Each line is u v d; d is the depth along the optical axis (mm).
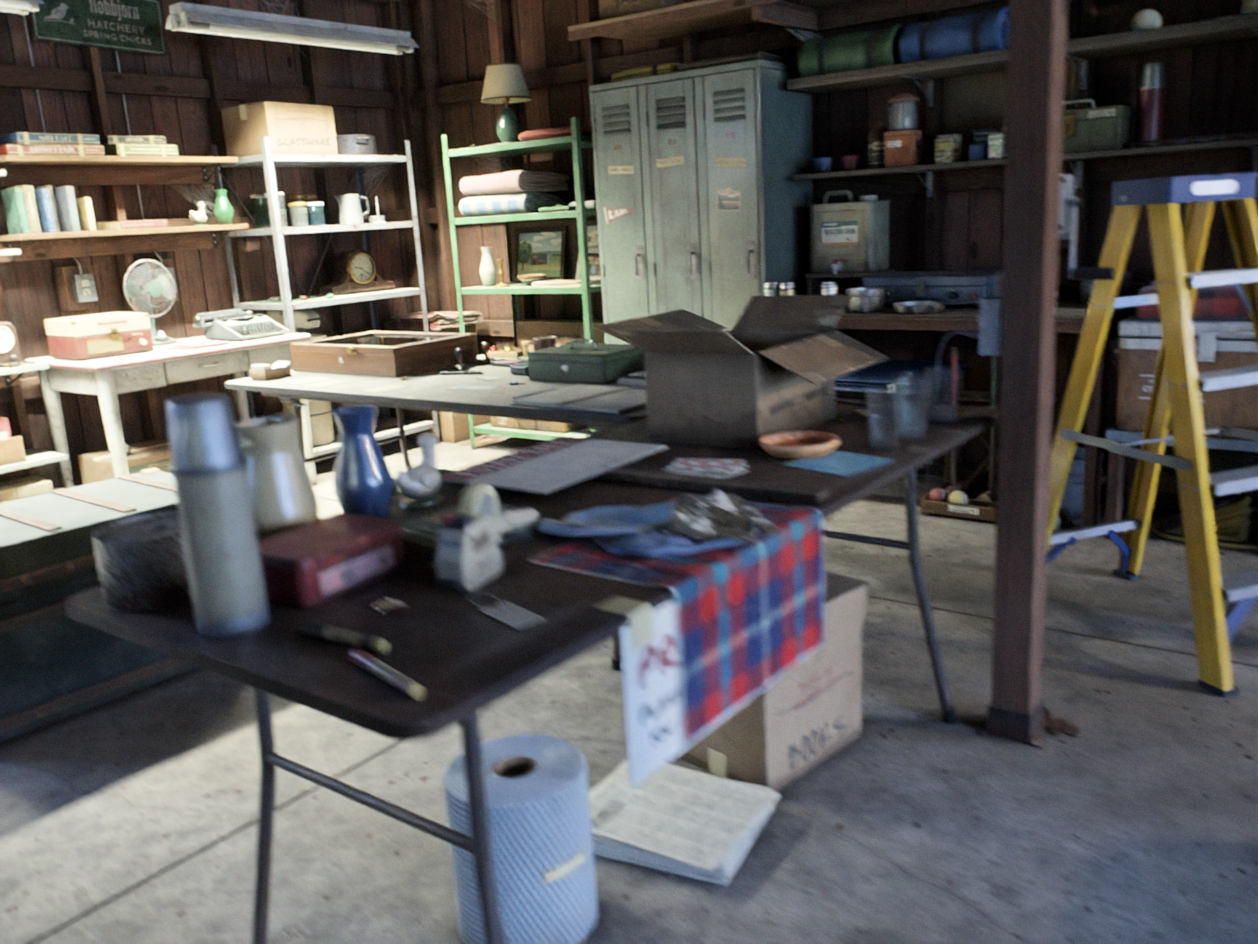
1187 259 2970
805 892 1937
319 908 1973
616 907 1926
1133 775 2259
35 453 4651
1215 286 3465
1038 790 2223
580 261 5175
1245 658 2781
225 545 1301
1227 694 2576
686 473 2016
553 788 1763
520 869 1749
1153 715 2510
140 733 2723
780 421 2254
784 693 2251
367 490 1743
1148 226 4130
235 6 5469
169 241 5194
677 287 4862
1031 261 2181
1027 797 2200
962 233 4572
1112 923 1808
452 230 5655
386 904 1973
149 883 2081
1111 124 3825
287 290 5248
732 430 2214
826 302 2529
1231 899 1851
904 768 2340
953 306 4243
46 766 2578
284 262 5219
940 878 1954
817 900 1913
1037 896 1889
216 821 2290
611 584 1436
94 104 4906
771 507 1757
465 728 1324
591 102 4924
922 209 4654
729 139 4531
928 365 4552
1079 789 2218
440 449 5997
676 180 4737
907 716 2575
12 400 4732
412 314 6335
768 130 4480
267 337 5076
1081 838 2050
